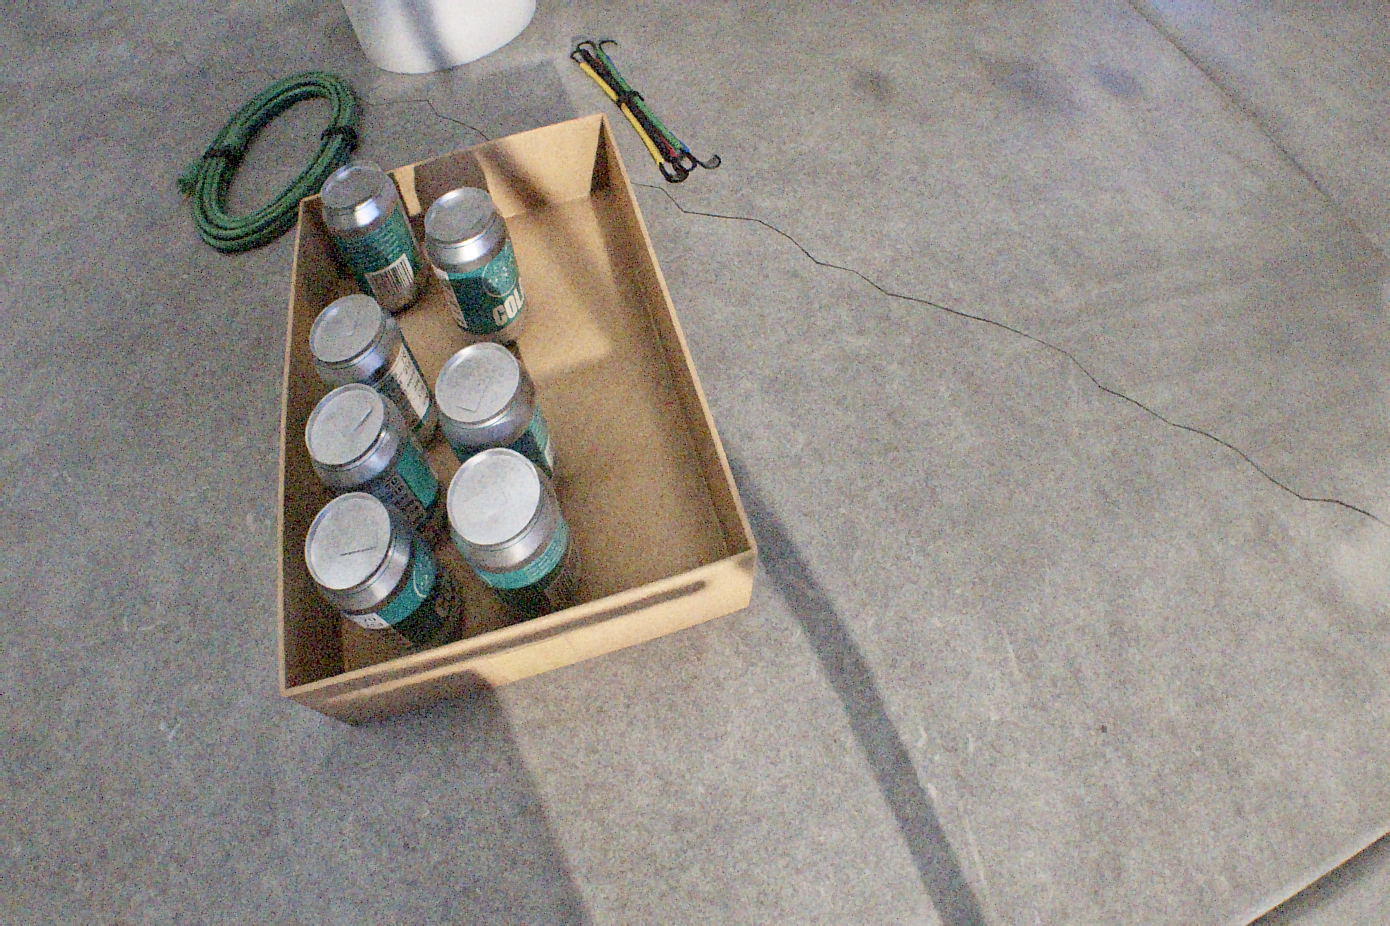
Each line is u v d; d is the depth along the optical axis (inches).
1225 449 20.65
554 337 22.54
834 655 17.69
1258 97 31.94
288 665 14.10
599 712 16.98
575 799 15.89
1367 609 17.68
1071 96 30.74
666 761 16.39
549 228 25.13
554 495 15.12
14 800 15.01
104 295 24.61
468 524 14.18
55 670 16.90
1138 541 19.08
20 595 18.02
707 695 17.21
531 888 14.82
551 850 15.27
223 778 15.72
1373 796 15.00
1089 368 22.30
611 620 15.76
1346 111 31.90
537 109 29.51
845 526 19.51
